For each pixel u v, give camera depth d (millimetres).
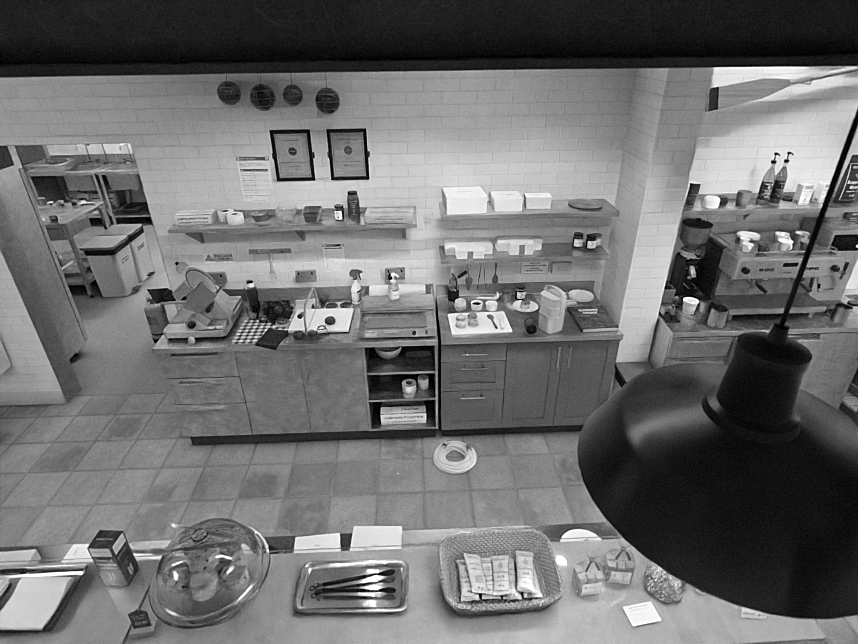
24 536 3129
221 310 3370
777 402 670
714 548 627
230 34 763
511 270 3848
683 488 656
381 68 735
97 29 753
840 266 3597
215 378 3460
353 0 749
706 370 857
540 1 760
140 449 3777
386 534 1965
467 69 741
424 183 3508
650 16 775
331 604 1453
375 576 1527
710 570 628
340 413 3647
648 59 744
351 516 3237
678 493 656
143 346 5022
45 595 1469
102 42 761
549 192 3574
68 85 3127
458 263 3519
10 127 3227
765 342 674
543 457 3668
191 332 3348
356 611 1418
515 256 3534
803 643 1349
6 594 1486
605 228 3719
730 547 620
